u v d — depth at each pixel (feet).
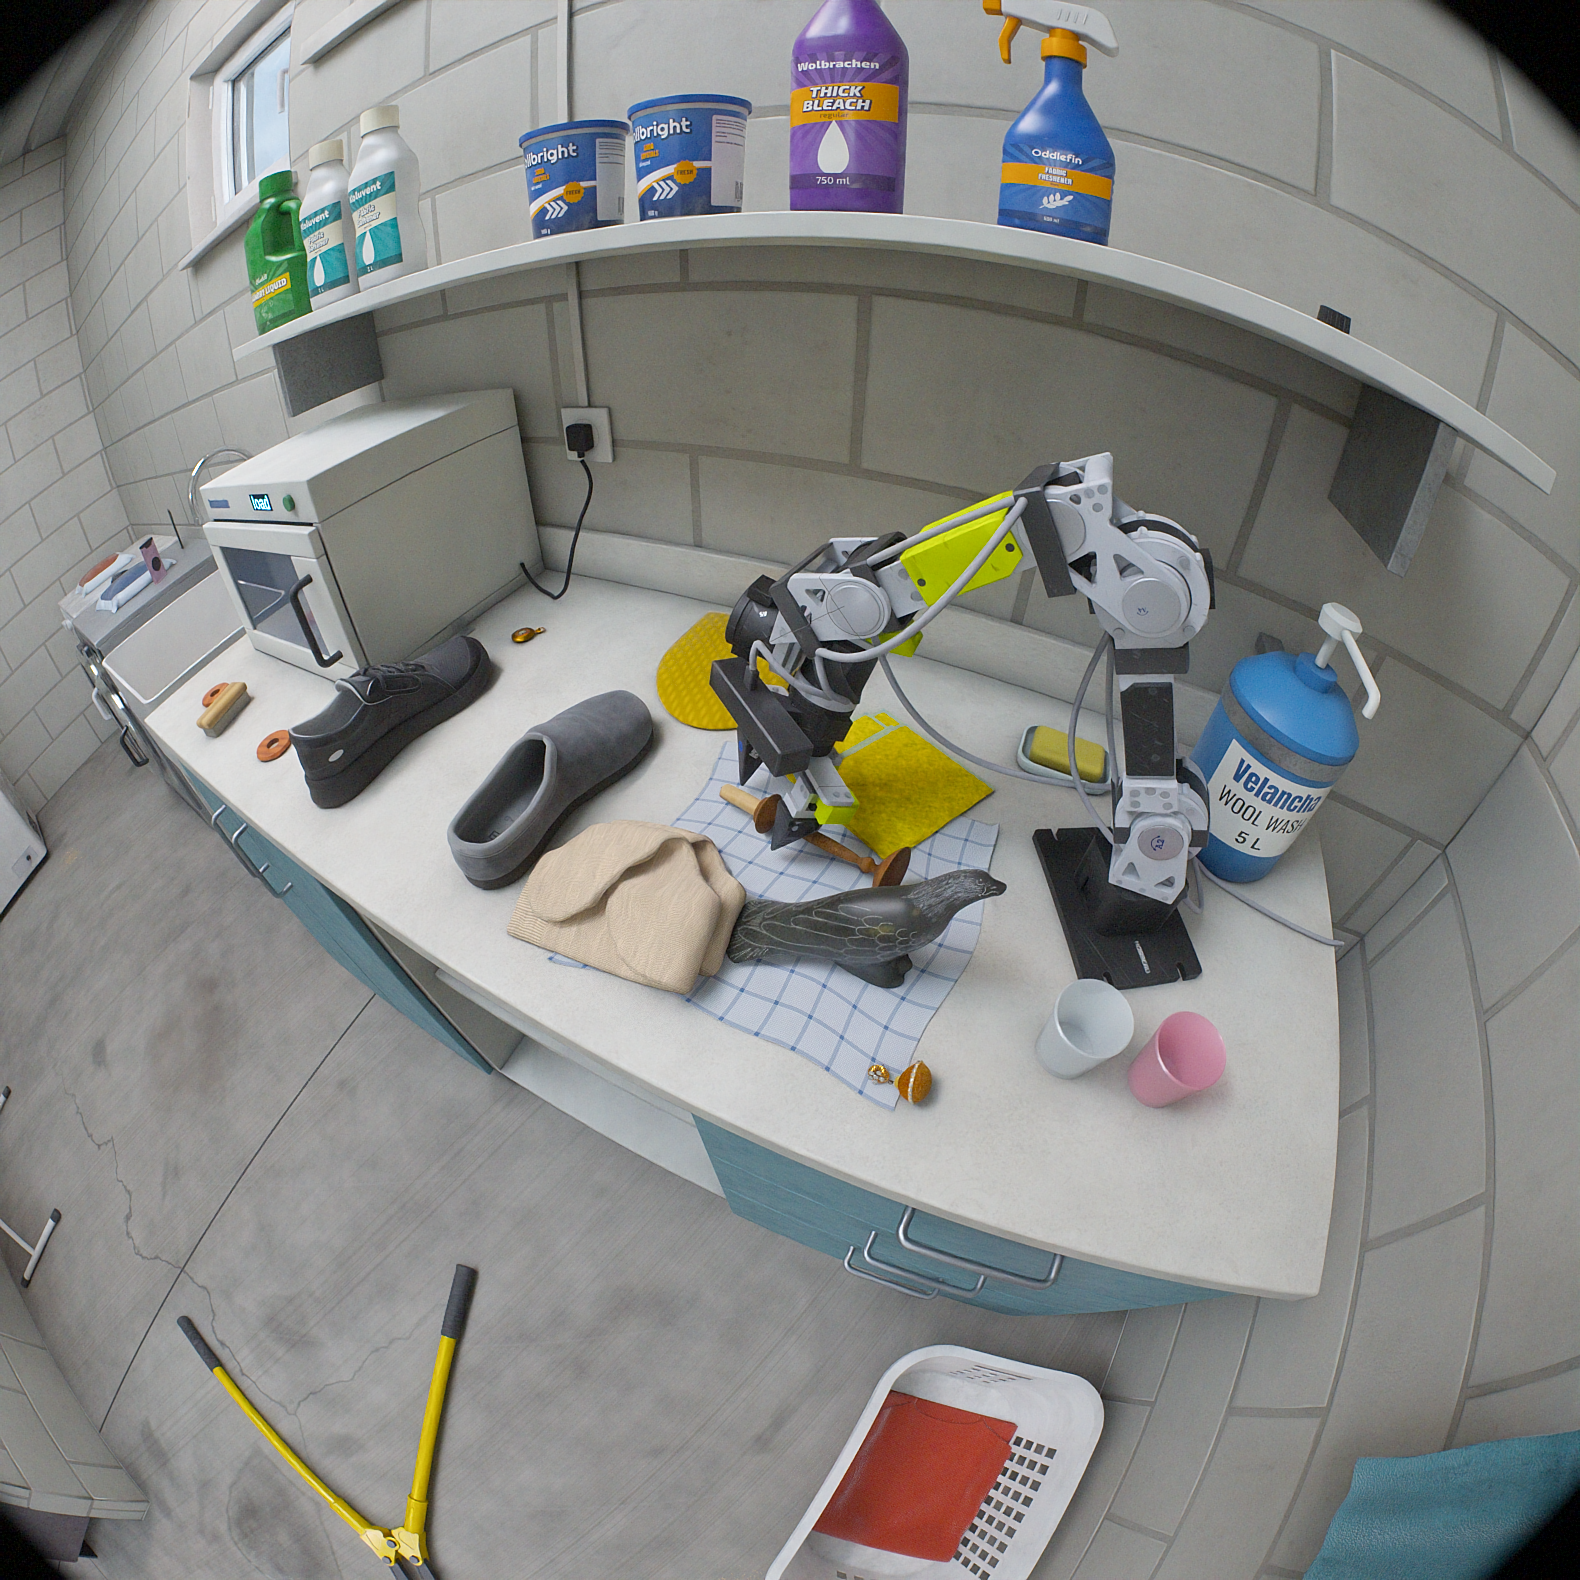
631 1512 2.246
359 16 0.854
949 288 1.681
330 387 2.527
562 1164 3.901
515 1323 3.099
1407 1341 0.932
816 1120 1.454
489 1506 2.118
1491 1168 1.023
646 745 2.272
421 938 1.763
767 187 1.603
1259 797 1.657
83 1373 1.522
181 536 5.477
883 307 1.821
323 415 3.205
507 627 2.915
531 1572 1.784
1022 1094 1.482
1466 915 1.699
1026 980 1.706
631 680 2.603
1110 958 1.709
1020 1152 1.379
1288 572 1.778
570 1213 3.669
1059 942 1.786
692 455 2.575
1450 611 1.453
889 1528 2.152
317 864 1.933
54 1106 3.233
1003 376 1.834
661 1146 3.720
